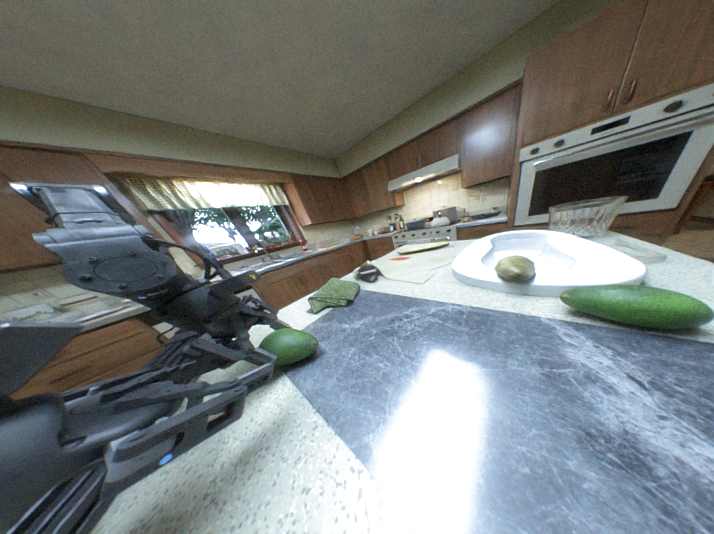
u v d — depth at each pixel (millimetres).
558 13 901
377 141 1796
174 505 131
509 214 1332
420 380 186
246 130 1343
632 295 182
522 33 991
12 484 66
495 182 1656
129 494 143
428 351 222
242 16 685
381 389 185
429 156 1629
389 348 242
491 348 207
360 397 182
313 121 1407
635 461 106
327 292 422
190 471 150
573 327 211
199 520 121
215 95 996
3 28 587
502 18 911
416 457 128
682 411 122
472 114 1311
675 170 834
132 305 1018
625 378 149
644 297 176
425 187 2057
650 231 989
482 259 436
